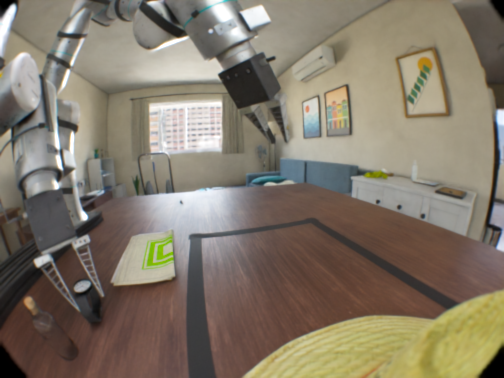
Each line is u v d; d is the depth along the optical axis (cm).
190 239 47.1
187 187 397.6
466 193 56.9
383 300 20.1
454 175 77.2
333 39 175.9
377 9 96.3
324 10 126.7
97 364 7.8
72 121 37.4
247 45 22.9
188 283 29.1
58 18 45.5
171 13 18.8
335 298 23.7
